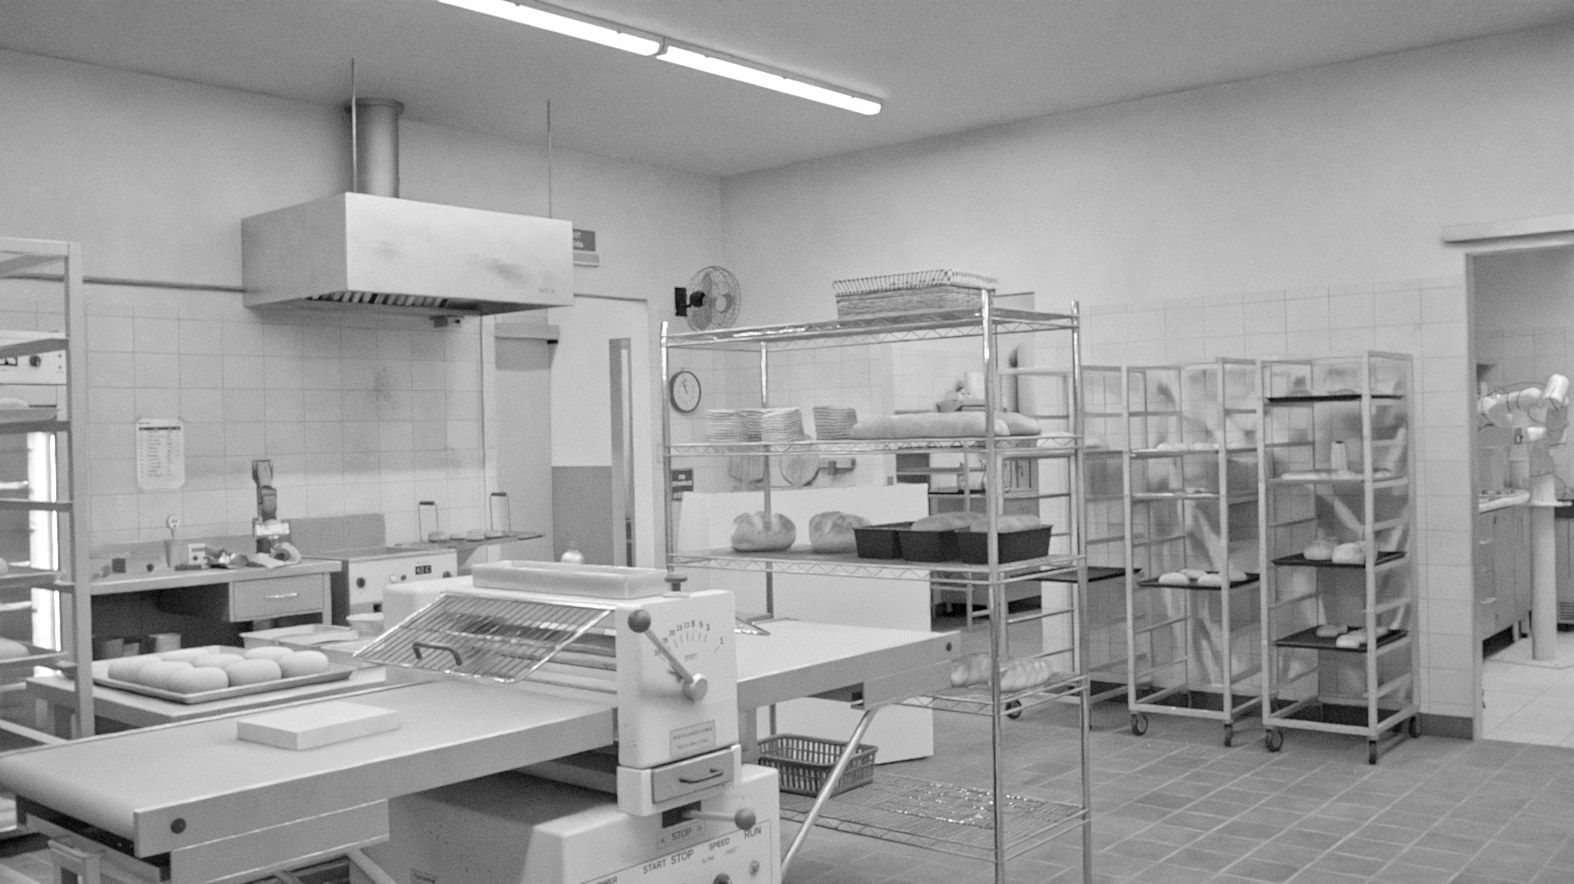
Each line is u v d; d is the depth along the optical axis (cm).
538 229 643.7
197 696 269.7
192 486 602.5
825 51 587.1
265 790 194.2
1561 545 872.0
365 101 642.8
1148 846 454.2
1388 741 592.1
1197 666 669.0
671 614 247.7
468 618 288.0
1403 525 606.1
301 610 566.3
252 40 546.3
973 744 611.8
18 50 547.0
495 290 624.1
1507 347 957.4
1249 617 652.0
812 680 287.6
